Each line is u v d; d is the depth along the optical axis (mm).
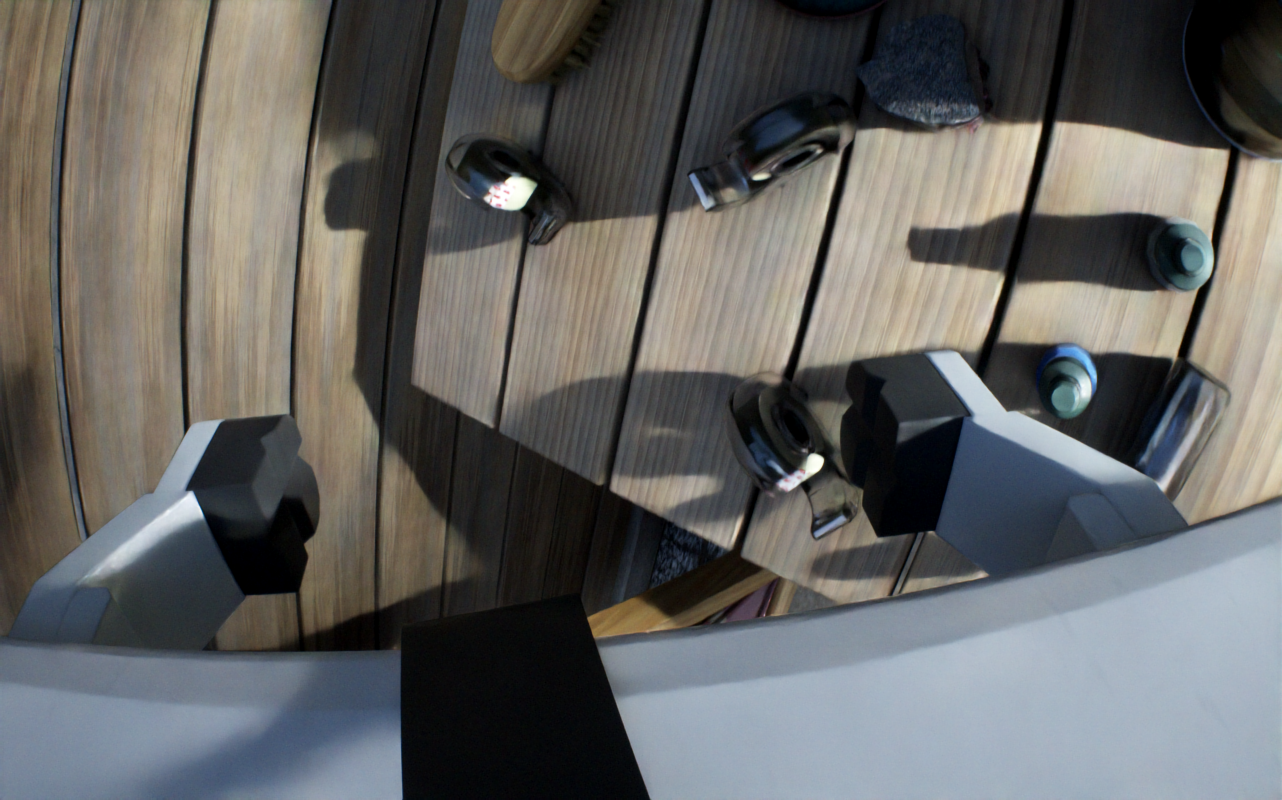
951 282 394
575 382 555
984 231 377
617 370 532
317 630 863
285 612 807
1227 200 296
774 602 969
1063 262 356
